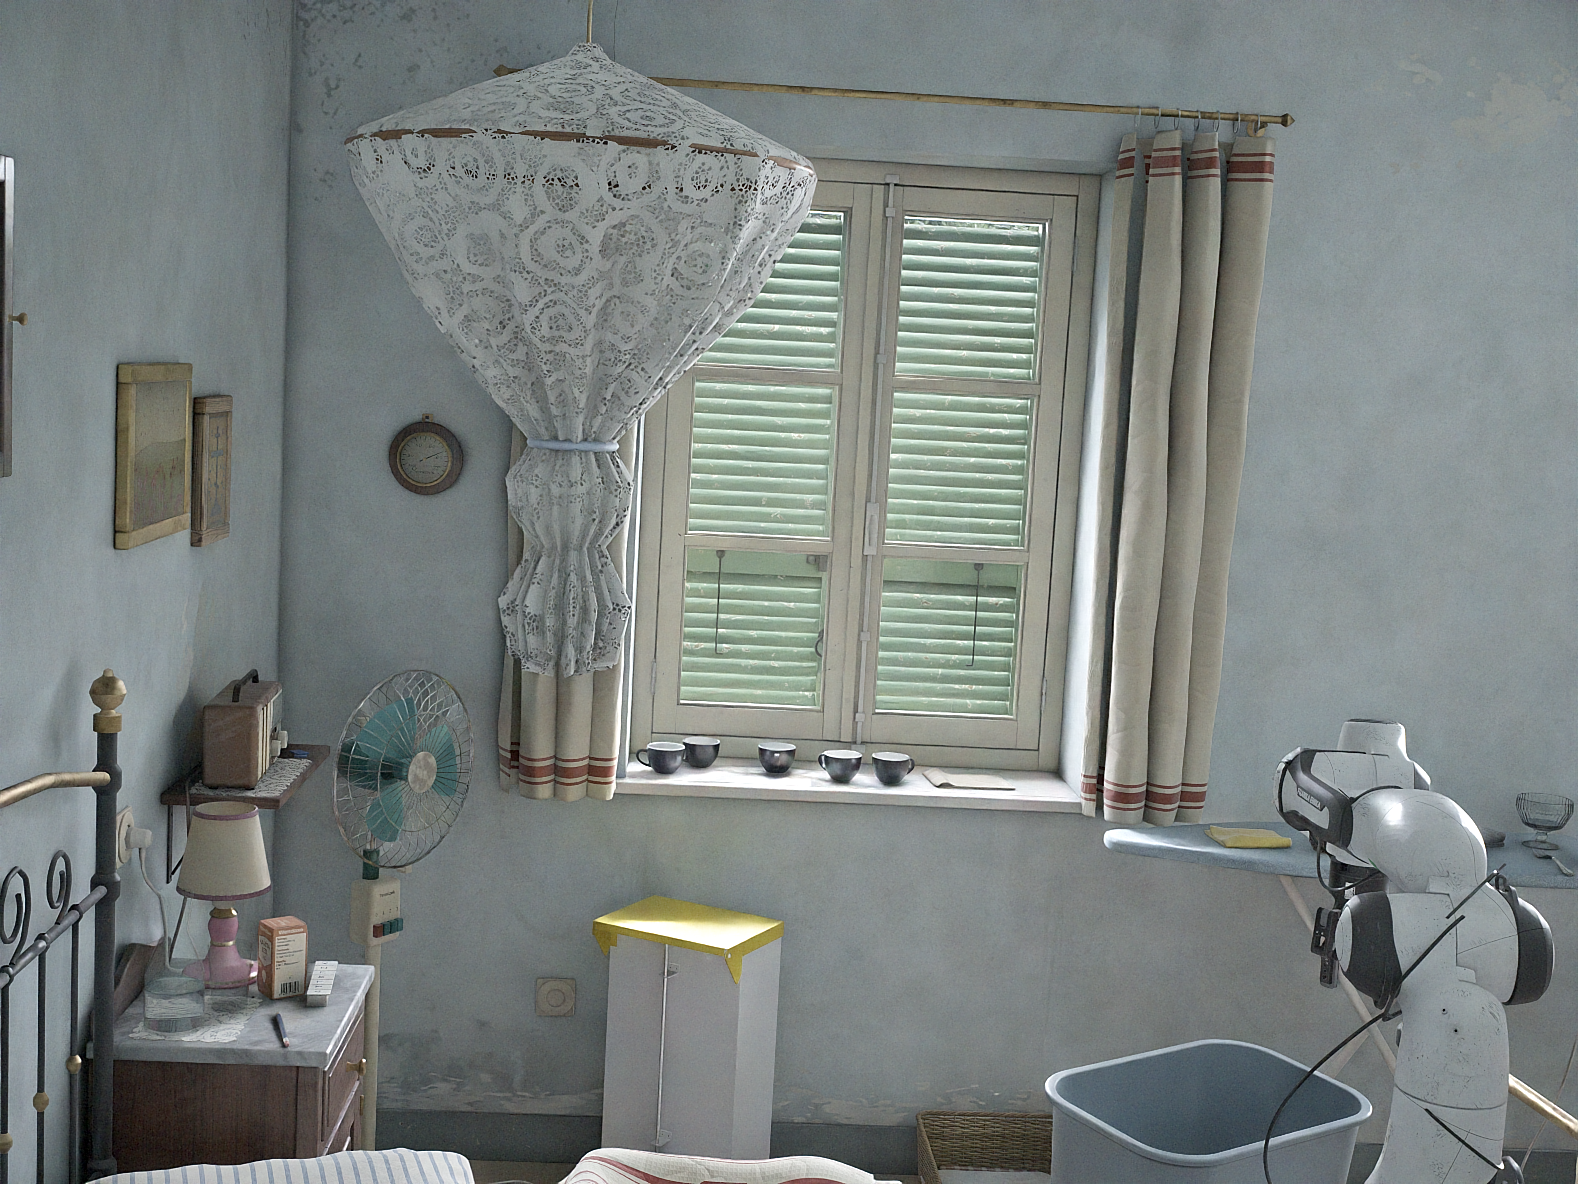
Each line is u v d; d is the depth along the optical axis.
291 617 4.222
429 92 4.100
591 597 2.099
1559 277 4.254
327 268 4.135
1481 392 4.277
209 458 3.467
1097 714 4.244
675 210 1.903
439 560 4.221
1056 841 4.359
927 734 4.592
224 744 3.335
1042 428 4.515
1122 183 4.127
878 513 4.509
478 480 4.204
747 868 4.335
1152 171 4.077
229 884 3.171
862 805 4.329
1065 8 4.137
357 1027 3.252
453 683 4.255
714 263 1.966
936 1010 4.394
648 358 2.207
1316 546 4.303
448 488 4.203
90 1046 2.928
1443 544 4.315
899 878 4.353
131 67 2.961
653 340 2.024
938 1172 4.042
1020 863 4.361
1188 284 4.068
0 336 2.221
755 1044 4.101
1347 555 4.308
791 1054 4.392
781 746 4.473
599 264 1.916
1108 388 4.180
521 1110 4.380
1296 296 4.233
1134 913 4.387
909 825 4.339
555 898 4.324
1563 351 4.274
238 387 3.744
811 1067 4.398
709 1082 4.065
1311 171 4.202
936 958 4.380
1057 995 4.403
